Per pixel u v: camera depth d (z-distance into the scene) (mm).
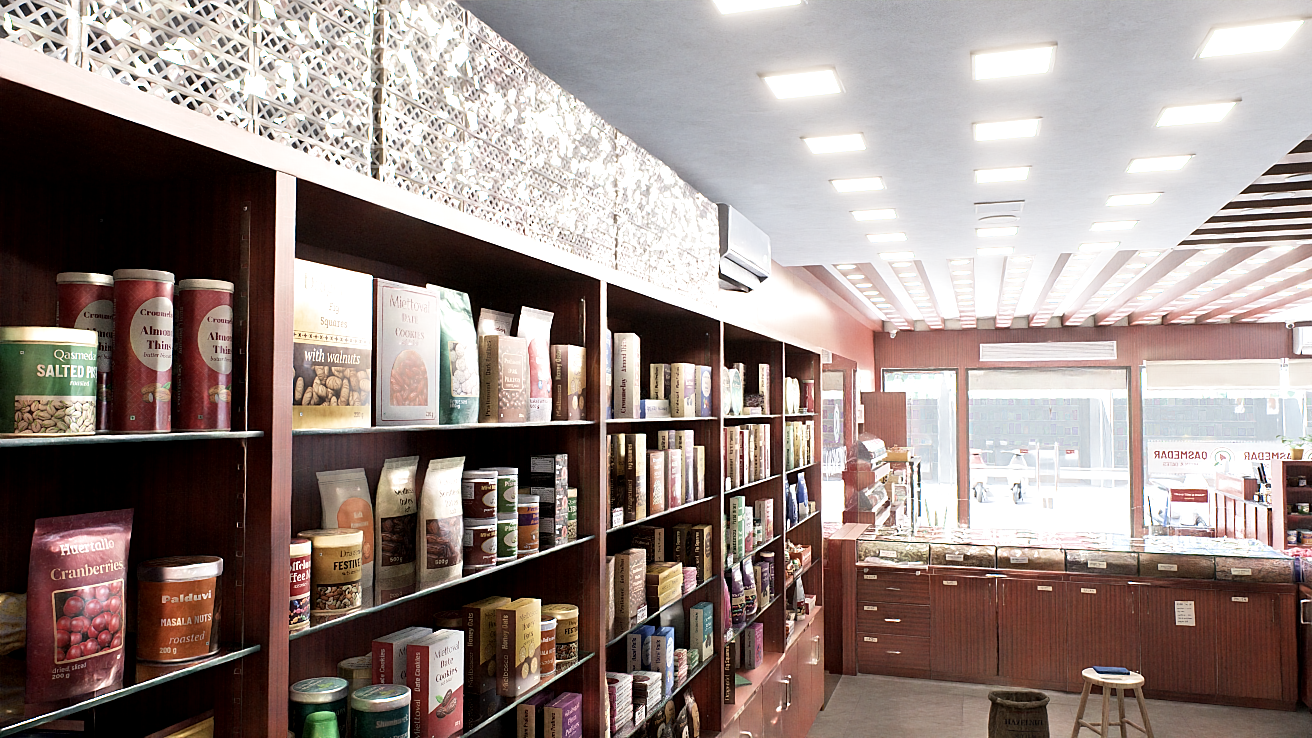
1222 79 2874
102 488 1411
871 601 6581
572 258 2294
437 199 1780
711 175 4066
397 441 2220
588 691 2434
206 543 1346
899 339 12314
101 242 1428
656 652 3025
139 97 1113
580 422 2359
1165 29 2495
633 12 2390
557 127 2309
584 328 2473
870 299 8686
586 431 2462
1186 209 4755
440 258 2113
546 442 2497
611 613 2721
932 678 6480
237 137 1260
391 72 1637
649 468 2914
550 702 2339
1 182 1327
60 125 1118
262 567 1313
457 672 1837
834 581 6280
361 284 1556
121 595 1134
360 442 2088
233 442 1337
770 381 4746
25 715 1351
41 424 1042
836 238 5575
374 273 2143
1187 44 2598
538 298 2520
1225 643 5888
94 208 1437
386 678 1770
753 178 4119
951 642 6403
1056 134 3453
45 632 1052
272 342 1322
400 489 1862
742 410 4172
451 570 1823
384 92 1624
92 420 1093
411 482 1910
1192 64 2749
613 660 3498
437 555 1794
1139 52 2657
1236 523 10153
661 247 3027
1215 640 5906
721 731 3541
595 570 2440
